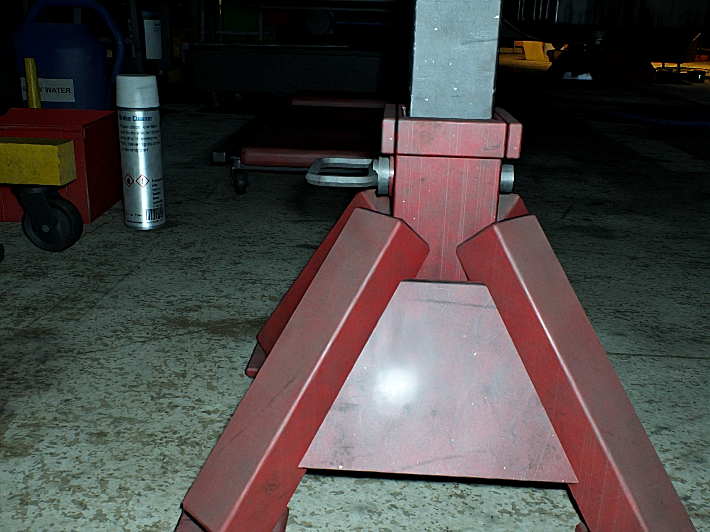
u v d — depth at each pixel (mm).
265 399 467
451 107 483
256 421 463
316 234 1177
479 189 492
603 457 442
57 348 749
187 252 1067
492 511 518
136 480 541
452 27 467
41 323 808
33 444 582
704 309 909
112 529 488
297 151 1326
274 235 1164
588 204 1435
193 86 2630
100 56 1988
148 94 1117
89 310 848
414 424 469
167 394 665
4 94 1865
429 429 469
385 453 467
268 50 3045
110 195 1296
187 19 7864
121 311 848
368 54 3028
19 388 667
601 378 464
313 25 2342
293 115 1793
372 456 466
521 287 464
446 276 513
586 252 1126
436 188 494
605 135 2377
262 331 707
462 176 490
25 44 1931
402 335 481
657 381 718
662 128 2592
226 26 5414
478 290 485
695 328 850
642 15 1580
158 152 1156
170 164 1697
